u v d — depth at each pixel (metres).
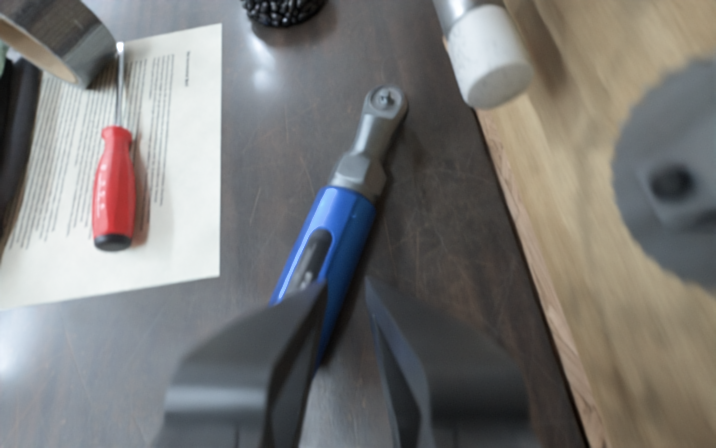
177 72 0.334
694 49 0.088
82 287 0.262
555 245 0.169
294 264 0.206
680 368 0.108
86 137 0.316
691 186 0.052
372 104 0.261
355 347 0.226
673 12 0.092
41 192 0.298
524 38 0.167
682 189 0.052
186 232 0.269
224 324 0.240
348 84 0.307
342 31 0.332
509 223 0.246
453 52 0.132
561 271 0.168
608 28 0.115
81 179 0.299
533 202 0.184
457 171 0.265
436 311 0.099
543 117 0.162
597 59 0.122
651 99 0.061
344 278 0.211
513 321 0.222
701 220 0.056
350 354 0.225
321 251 0.206
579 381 0.198
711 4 0.083
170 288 0.254
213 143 0.298
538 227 0.183
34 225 0.287
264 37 0.340
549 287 0.215
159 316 0.247
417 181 0.265
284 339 0.082
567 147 0.147
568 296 0.165
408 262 0.243
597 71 0.123
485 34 0.121
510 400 0.065
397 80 0.303
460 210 0.253
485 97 0.129
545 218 0.175
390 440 0.205
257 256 0.256
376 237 0.252
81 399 0.232
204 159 0.293
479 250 0.241
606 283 0.137
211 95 0.319
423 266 0.241
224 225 0.269
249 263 0.255
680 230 0.059
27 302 0.262
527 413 0.065
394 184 0.266
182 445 0.062
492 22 0.122
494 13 0.123
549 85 0.153
